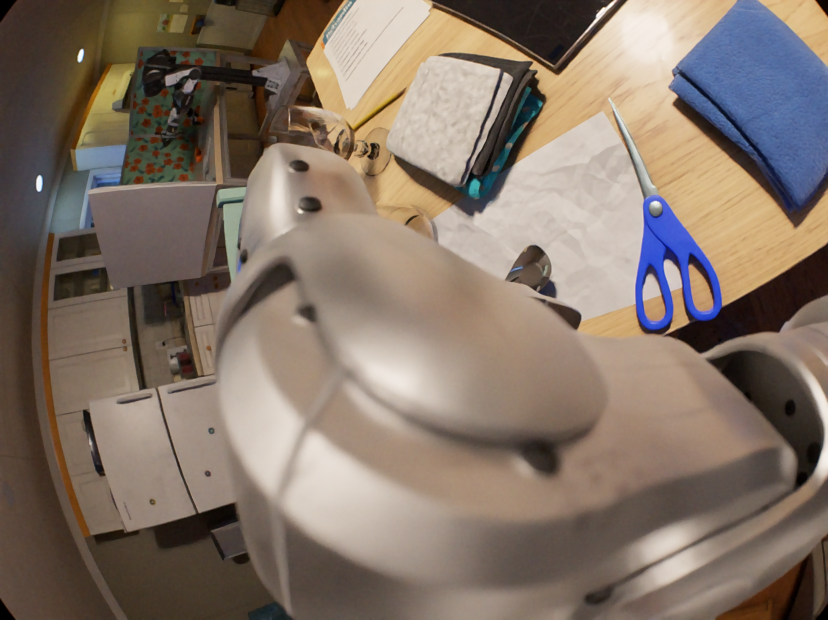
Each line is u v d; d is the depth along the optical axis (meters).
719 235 0.173
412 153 0.346
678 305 0.208
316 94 1.748
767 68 0.083
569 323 0.130
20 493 0.550
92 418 1.089
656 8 0.144
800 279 0.427
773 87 0.087
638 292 0.226
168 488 1.236
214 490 1.400
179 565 1.449
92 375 1.445
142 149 1.655
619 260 0.242
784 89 0.079
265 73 1.267
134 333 1.970
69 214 1.754
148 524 1.059
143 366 1.950
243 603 1.575
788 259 0.127
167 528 1.549
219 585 1.553
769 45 0.069
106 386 1.498
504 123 0.268
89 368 1.444
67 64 1.062
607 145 0.228
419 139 0.333
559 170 0.267
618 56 0.193
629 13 0.166
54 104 1.140
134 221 1.026
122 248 1.109
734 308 0.608
